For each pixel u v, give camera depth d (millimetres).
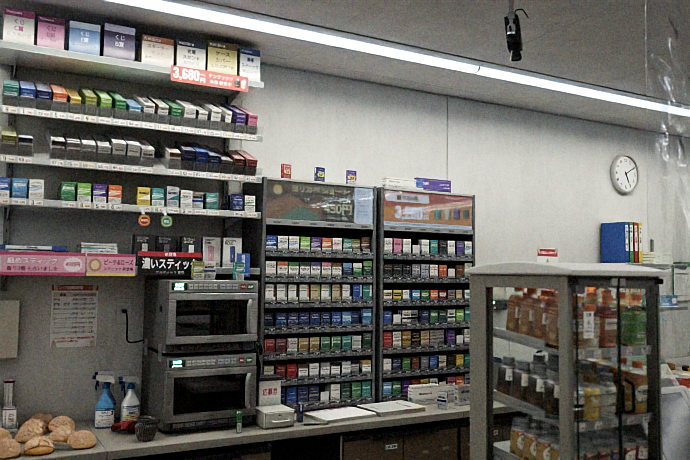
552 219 4843
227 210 3309
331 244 3615
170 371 2950
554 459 1962
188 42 3284
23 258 2851
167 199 3183
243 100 3728
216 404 3052
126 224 3384
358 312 3699
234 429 3080
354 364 3668
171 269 3155
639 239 4944
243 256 3333
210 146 3621
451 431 3557
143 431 2828
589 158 5067
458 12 3034
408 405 3569
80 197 2993
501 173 4628
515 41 2736
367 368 3682
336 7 2994
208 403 3035
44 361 3167
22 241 3149
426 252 3919
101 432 2992
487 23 3162
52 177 3227
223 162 3297
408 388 3718
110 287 3330
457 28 3231
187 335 3005
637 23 3140
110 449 2709
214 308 3072
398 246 3825
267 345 3404
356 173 3791
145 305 3343
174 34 3358
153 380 3134
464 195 4075
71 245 3253
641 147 5369
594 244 5043
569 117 4977
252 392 3127
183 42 3273
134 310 3380
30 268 2862
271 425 3094
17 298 3126
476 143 4533
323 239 3593
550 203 4842
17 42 2921
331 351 3575
